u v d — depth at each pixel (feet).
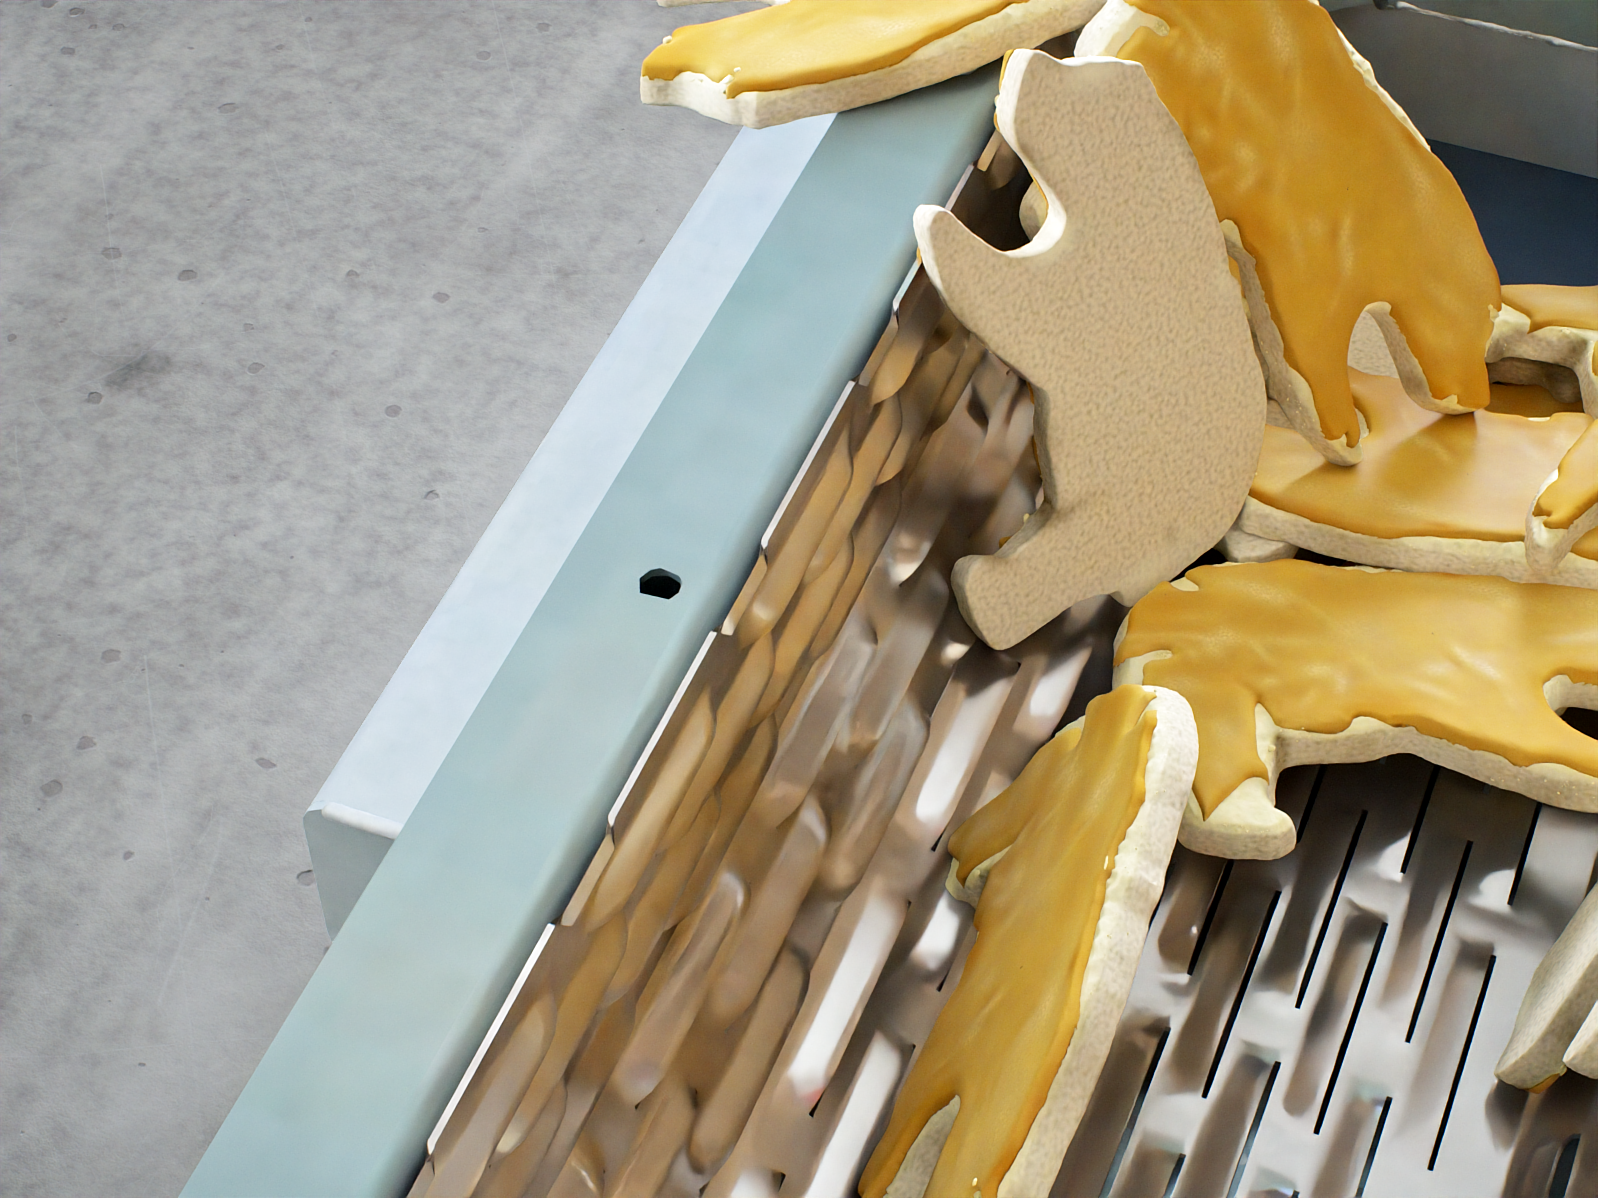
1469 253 1.981
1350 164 1.933
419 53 2.705
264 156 2.612
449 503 2.334
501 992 1.431
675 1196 1.621
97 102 2.664
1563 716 1.940
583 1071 1.542
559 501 2.024
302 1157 1.367
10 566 2.295
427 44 2.713
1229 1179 1.704
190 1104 1.975
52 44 2.720
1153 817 1.621
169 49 2.713
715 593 1.596
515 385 2.420
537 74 2.683
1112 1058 1.770
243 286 2.502
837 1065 1.706
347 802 1.856
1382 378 2.053
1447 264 1.974
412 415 2.399
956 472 1.894
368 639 2.242
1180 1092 1.755
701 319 2.141
